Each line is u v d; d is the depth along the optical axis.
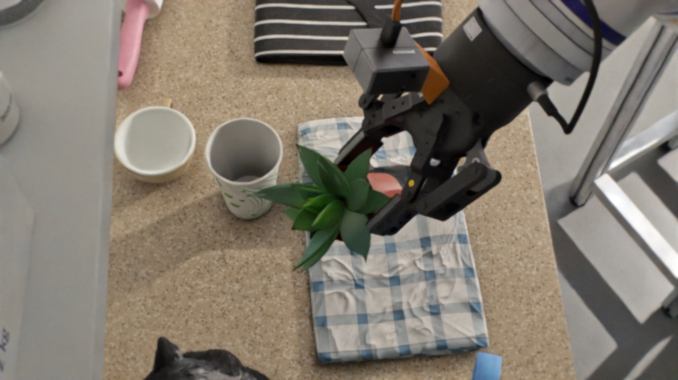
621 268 2.057
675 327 1.999
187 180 1.095
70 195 0.592
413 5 1.197
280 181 1.097
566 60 0.623
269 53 1.161
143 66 1.165
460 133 0.671
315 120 1.123
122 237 1.061
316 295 1.028
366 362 1.002
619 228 2.100
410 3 1.199
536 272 1.052
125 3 1.173
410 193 0.689
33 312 0.557
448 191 0.666
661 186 2.150
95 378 0.549
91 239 0.579
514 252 1.062
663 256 1.920
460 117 0.674
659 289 2.037
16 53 0.640
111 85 0.641
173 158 1.096
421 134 0.695
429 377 0.996
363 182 0.698
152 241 1.060
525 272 1.052
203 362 0.846
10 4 0.624
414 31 1.179
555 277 1.050
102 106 0.622
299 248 1.059
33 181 0.596
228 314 1.023
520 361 1.006
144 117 1.080
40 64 0.636
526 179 1.105
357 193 0.712
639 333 1.991
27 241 0.567
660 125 2.061
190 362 0.835
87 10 0.657
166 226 1.068
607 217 2.112
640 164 2.175
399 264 1.044
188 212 1.077
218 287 1.036
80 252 0.575
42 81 0.630
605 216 2.113
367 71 0.613
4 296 0.523
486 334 1.013
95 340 0.554
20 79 0.630
